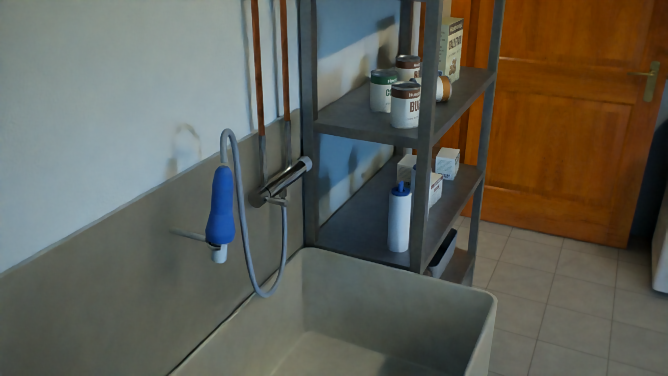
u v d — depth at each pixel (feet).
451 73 6.369
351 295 5.732
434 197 6.533
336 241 5.844
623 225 11.046
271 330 5.430
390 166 7.544
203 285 4.373
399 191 5.454
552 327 9.166
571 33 10.201
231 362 4.876
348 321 5.878
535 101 10.902
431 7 4.435
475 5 10.859
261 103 4.483
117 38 3.252
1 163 2.760
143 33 3.420
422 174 4.999
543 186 11.442
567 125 10.813
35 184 2.948
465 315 5.244
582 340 8.889
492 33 6.763
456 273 7.573
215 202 3.615
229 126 4.369
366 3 6.209
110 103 3.292
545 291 10.028
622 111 10.323
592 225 11.303
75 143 3.125
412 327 5.555
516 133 11.279
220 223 3.637
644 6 9.581
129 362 3.780
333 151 6.141
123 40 3.294
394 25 7.072
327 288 5.833
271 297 5.309
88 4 3.037
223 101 4.245
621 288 10.106
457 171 7.381
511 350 8.689
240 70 4.365
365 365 5.697
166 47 3.614
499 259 10.943
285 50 4.666
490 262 10.851
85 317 3.364
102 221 3.347
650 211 11.464
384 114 5.474
